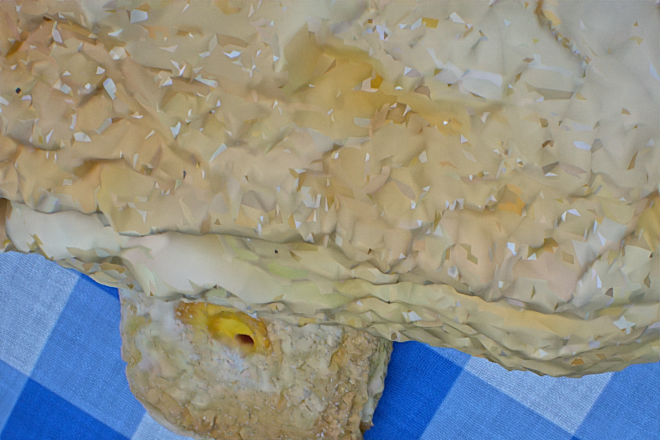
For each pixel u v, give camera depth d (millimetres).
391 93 80
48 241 93
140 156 83
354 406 406
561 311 86
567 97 79
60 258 93
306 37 78
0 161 86
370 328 102
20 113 84
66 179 86
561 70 78
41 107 83
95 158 84
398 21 78
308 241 86
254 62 79
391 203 82
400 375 429
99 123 83
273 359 396
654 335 91
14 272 440
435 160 82
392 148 81
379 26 78
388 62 79
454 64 78
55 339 444
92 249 93
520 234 83
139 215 86
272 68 78
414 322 94
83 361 444
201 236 91
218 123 82
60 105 83
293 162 82
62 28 81
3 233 97
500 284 84
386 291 90
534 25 77
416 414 431
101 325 440
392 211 82
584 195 81
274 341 396
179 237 92
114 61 80
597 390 420
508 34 77
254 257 90
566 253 83
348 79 80
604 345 91
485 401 426
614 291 85
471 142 80
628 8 77
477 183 82
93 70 81
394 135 81
